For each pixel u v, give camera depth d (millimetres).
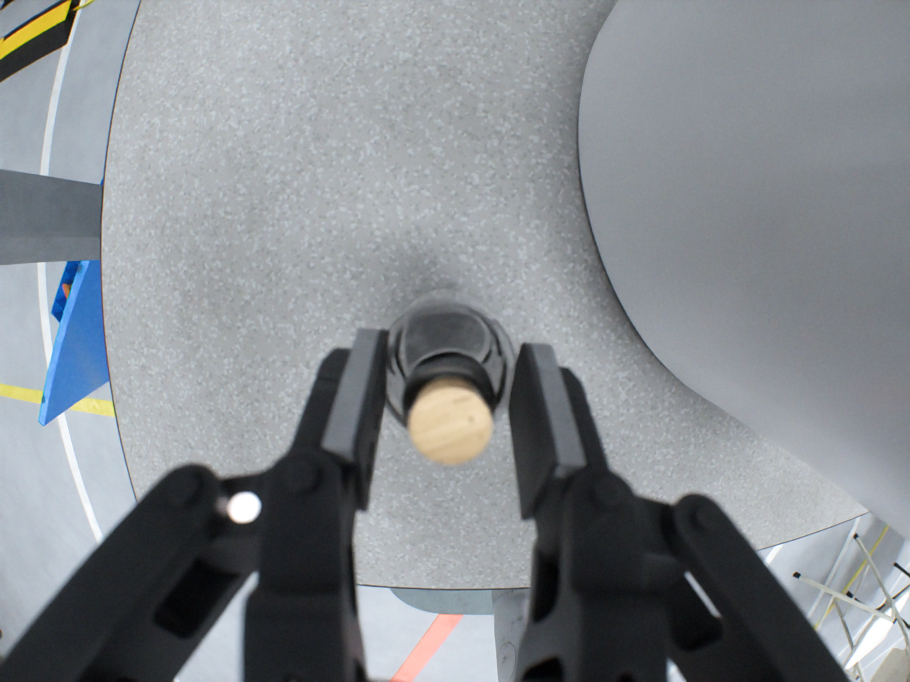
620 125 109
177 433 172
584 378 177
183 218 153
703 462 191
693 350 119
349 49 144
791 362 68
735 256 74
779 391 79
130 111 140
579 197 162
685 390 182
